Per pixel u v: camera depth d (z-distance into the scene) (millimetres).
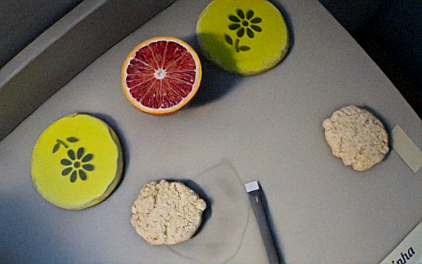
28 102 342
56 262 366
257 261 360
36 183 356
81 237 365
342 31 350
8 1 242
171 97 319
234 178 359
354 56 351
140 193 353
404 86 1020
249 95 356
